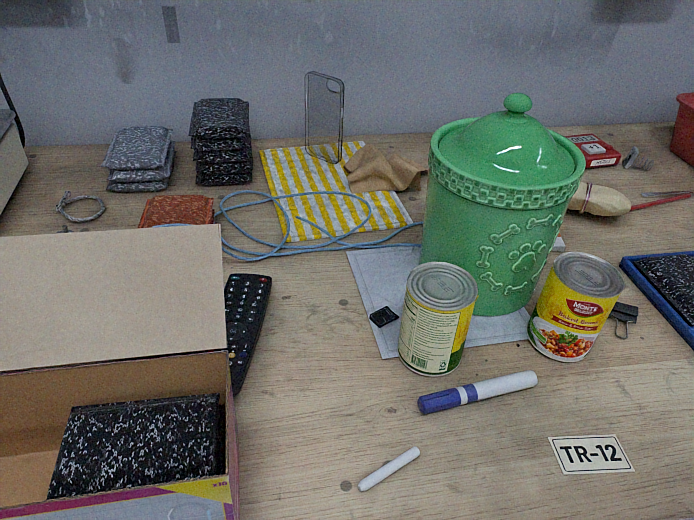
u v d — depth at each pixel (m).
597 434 0.566
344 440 0.547
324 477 0.515
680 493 0.521
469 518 0.492
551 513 0.499
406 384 0.604
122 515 0.400
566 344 0.621
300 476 0.515
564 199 0.591
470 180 0.578
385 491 0.508
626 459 0.544
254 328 0.628
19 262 0.488
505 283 0.652
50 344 0.465
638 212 0.898
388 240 0.809
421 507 0.497
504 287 0.656
